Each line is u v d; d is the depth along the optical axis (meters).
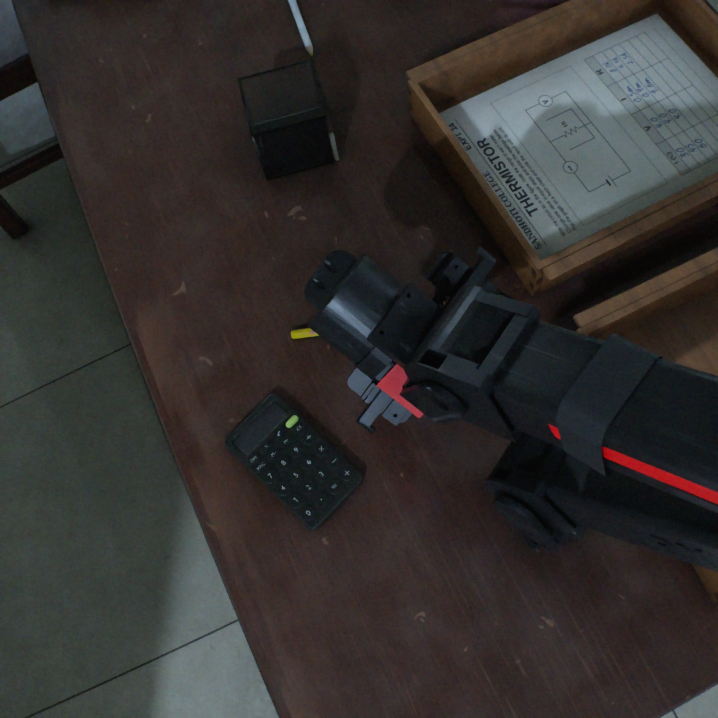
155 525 1.465
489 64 0.820
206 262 0.800
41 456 1.539
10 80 1.403
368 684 0.635
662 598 0.637
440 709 0.622
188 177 0.843
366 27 0.900
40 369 1.613
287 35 0.907
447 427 0.711
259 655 0.651
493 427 0.465
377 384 0.526
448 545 0.671
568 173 0.789
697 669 0.613
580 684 0.618
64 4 0.970
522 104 0.827
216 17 0.931
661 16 0.857
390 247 0.786
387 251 0.785
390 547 0.676
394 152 0.829
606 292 0.746
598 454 0.397
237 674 1.350
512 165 0.799
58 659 1.386
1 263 1.724
